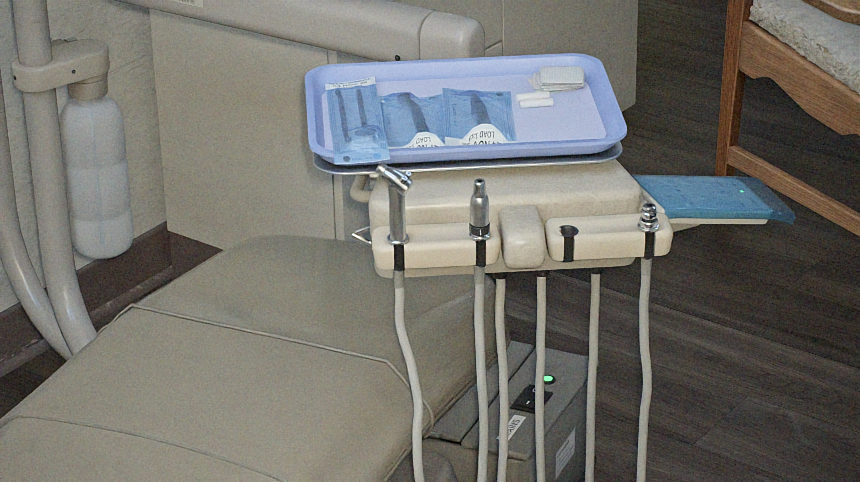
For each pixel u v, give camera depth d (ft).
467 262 7.269
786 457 10.825
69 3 11.465
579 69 8.080
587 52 13.276
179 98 11.991
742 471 10.720
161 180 12.479
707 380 11.510
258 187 11.883
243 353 8.267
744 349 11.795
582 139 7.605
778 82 12.525
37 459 7.735
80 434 7.835
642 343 7.527
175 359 8.240
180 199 12.319
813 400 11.306
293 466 7.614
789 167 13.856
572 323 12.091
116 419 7.896
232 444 7.732
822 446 10.909
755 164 12.921
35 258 11.773
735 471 10.721
